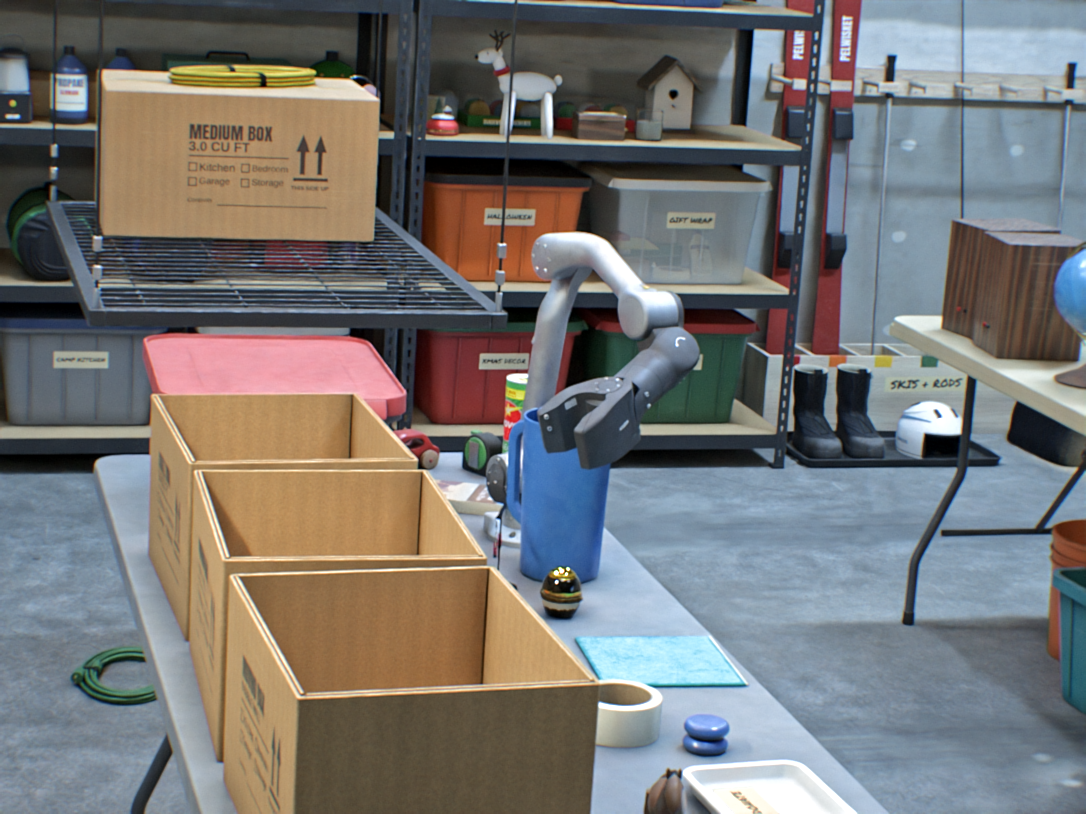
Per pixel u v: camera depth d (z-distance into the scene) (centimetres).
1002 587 599.4
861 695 513.6
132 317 403.5
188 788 259.6
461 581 258.9
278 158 479.3
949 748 485.4
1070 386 490.1
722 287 695.8
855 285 763.3
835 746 482.4
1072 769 478.0
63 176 688.1
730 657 308.0
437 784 222.9
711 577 592.3
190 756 263.4
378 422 322.3
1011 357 514.4
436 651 260.1
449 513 280.9
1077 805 459.3
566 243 334.4
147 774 390.2
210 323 407.4
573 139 672.9
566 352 690.1
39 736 461.1
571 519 331.5
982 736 493.4
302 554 297.3
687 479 685.9
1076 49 763.3
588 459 304.3
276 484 294.2
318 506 296.2
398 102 646.7
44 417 655.6
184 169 475.5
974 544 637.0
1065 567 538.3
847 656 538.7
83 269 437.5
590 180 677.4
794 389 726.2
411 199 654.4
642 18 659.3
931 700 513.2
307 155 480.5
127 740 461.8
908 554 623.6
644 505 655.1
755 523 644.0
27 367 649.7
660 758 271.6
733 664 305.4
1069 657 512.4
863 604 578.1
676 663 303.2
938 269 769.7
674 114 704.7
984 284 522.2
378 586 256.1
